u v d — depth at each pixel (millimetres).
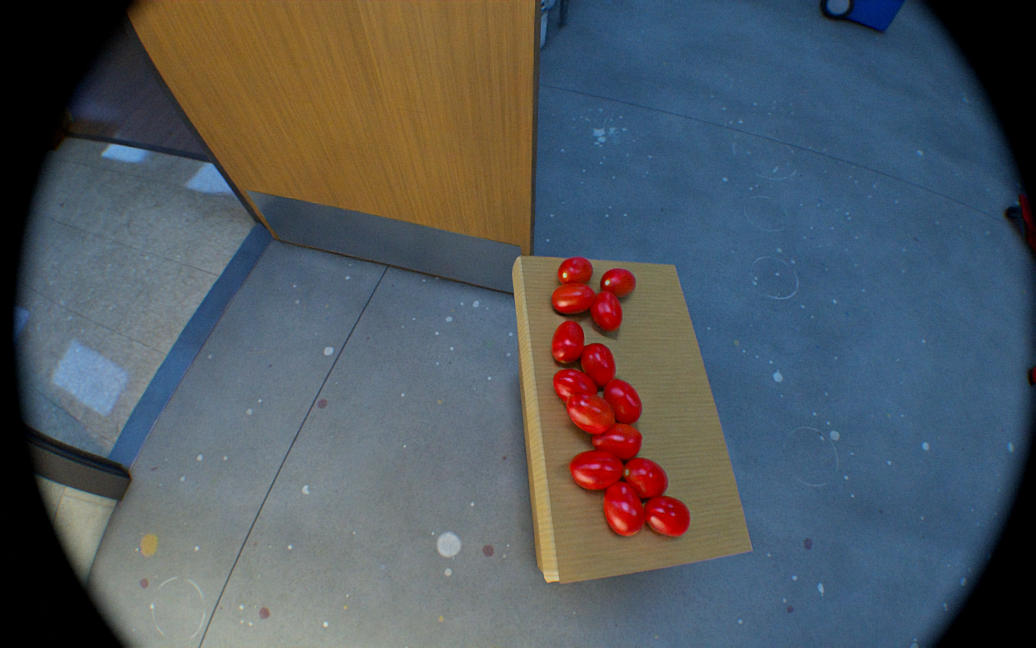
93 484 984
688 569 1049
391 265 1424
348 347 1307
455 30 685
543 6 1800
